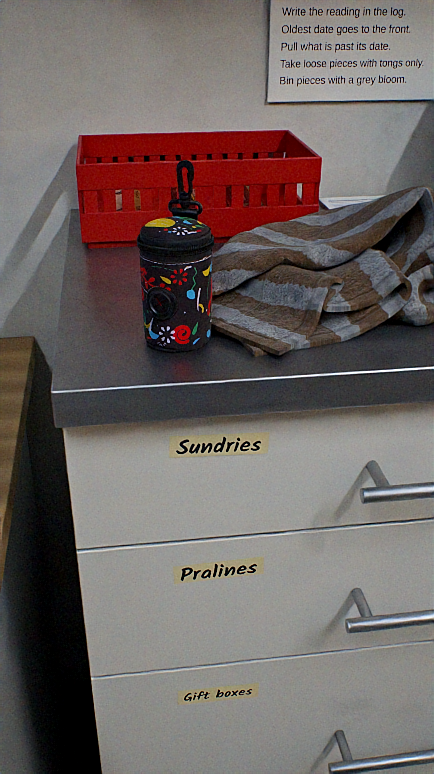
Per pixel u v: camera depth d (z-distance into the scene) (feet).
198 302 1.801
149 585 2.073
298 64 2.813
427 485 1.871
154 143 2.849
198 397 1.740
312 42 2.783
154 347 1.862
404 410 1.915
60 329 1.971
